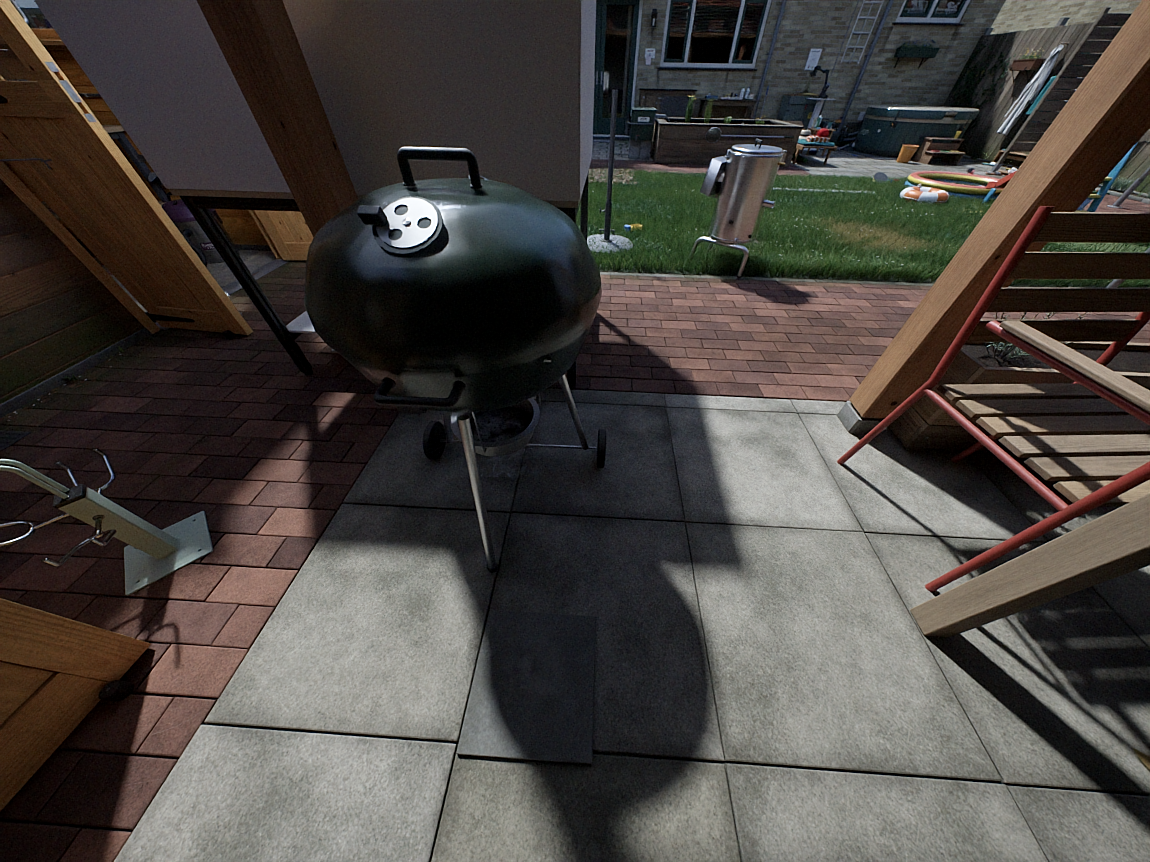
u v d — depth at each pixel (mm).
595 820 709
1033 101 6305
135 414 1530
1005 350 1258
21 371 1554
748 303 2381
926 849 688
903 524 1197
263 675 873
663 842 690
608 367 1829
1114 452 843
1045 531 785
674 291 2503
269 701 837
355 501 1232
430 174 1100
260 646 917
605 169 5427
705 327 2140
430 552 1104
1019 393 997
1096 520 640
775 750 788
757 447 1441
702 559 1100
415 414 1554
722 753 783
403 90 965
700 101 8151
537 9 847
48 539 1118
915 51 7348
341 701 839
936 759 781
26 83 1268
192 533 1133
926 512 1232
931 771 767
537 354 608
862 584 1052
